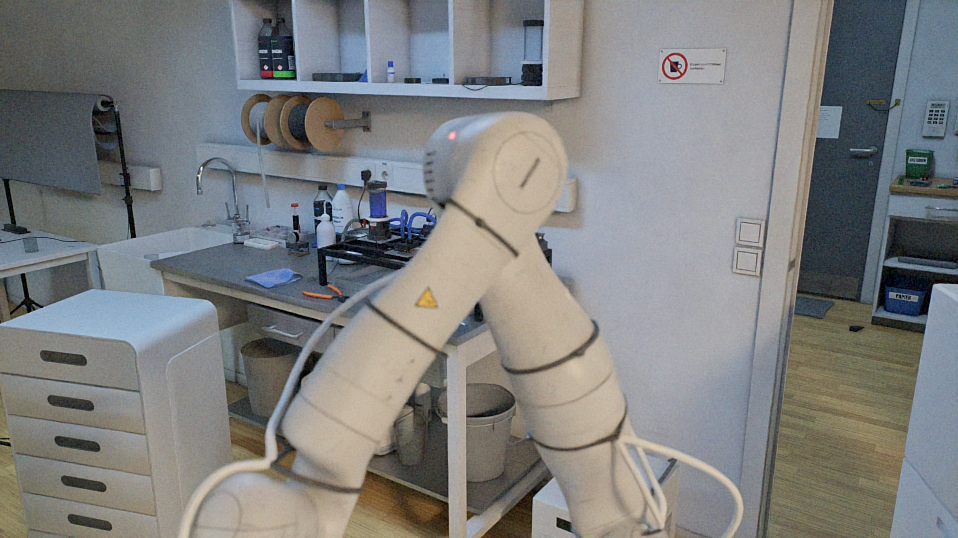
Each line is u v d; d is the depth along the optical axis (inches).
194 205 147.74
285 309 96.73
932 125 183.85
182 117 143.41
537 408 24.52
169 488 89.72
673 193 91.73
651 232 94.52
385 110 114.60
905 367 160.68
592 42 93.20
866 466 121.89
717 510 98.28
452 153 21.64
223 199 142.14
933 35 180.66
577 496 27.63
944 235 188.06
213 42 133.39
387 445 108.14
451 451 85.23
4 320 172.42
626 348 100.37
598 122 95.18
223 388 98.48
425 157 23.26
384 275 103.18
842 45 191.75
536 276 24.76
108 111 147.49
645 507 28.93
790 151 82.64
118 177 156.32
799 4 78.89
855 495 113.85
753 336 90.20
